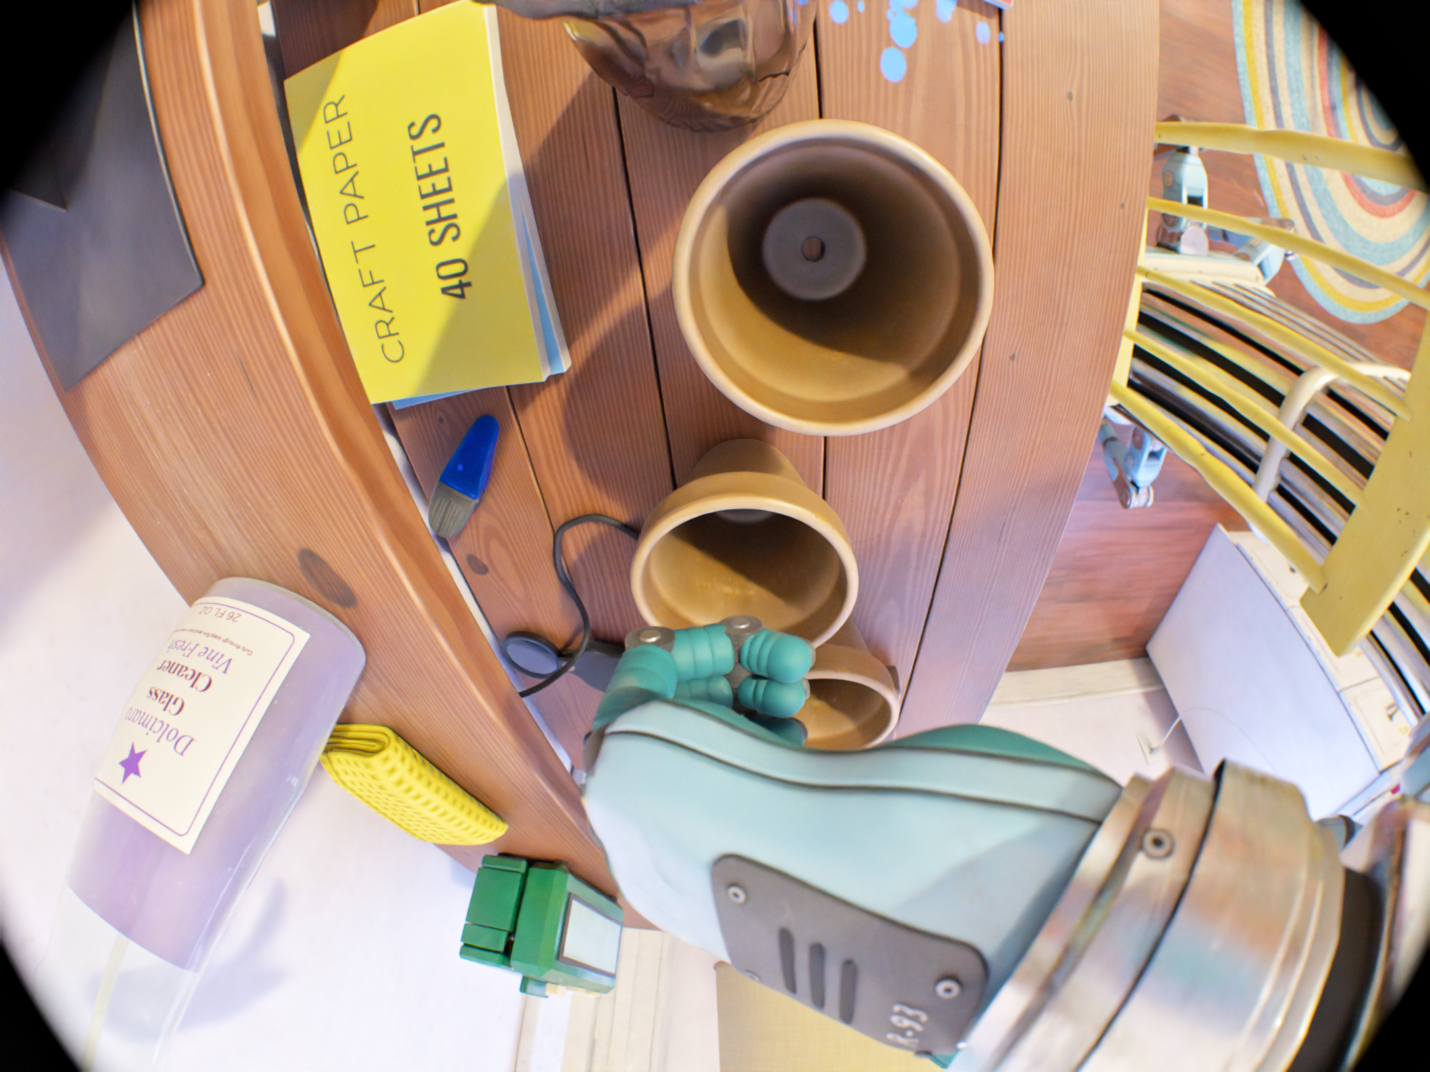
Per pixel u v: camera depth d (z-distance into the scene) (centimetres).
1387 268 50.3
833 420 19.6
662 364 28.2
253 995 15.3
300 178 20.6
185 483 11.2
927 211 15.7
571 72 17.7
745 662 12.8
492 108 17.0
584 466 32.9
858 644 33.7
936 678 45.6
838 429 19.5
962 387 27.6
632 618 42.3
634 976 99.8
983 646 42.4
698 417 30.3
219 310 7.8
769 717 13.9
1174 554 123.6
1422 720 18.2
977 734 6.4
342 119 16.2
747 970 7.2
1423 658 19.0
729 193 15.6
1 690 7.0
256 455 10.5
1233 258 51.5
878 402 19.6
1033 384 26.8
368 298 22.9
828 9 15.2
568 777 24.4
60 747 9.3
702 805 7.1
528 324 24.3
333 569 13.2
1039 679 158.4
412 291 22.9
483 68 15.6
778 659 12.1
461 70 15.6
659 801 7.4
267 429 10.0
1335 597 25.3
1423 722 18.0
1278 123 44.0
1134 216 19.1
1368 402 25.2
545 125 19.4
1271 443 37.4
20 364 7.3
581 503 34.9
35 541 9.0
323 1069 17.5
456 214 20.3
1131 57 13.4
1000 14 14.0
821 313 24.1
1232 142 21.9
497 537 37.3
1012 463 30.5
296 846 21.8
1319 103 35.5
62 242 5.3
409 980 28.1
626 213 22.6
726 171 13.6
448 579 15.5
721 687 13.6
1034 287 23.0
